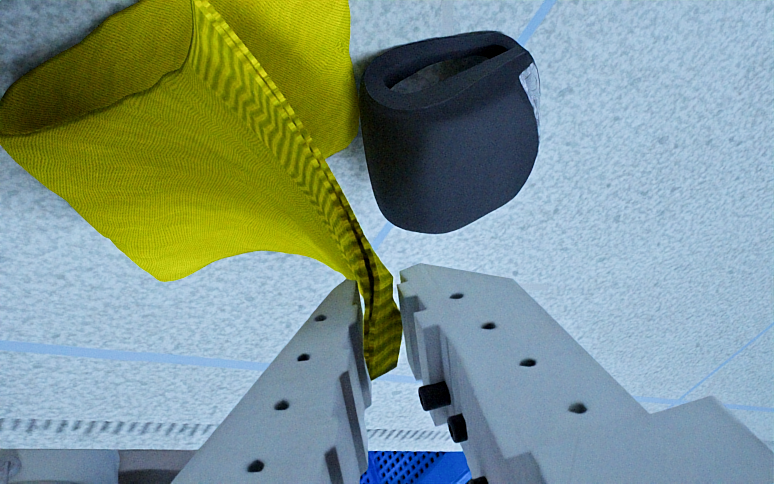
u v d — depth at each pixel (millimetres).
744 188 273
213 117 126
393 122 153
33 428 236
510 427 69
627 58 202
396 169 161
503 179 171
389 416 314
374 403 301
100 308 205
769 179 275
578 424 68
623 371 362
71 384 226
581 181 237
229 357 243
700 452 51
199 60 110
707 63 215
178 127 141
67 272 191
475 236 239
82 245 186
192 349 233
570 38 190
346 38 158
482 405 73
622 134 226
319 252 175
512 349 82
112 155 150
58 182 153
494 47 177
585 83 204
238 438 75
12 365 211
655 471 50
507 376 77
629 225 266
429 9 169
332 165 195
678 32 202
